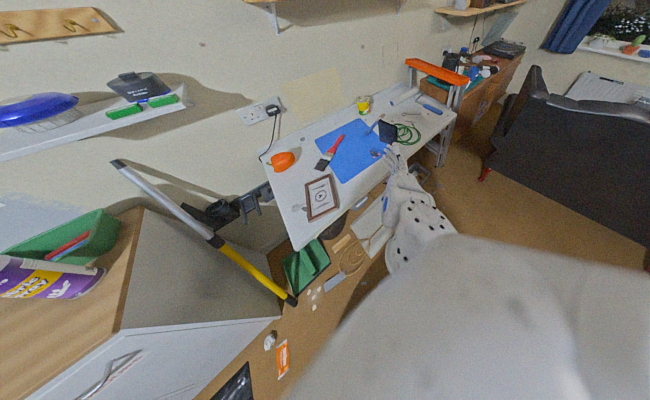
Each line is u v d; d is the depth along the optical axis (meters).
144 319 0.426
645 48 1.481
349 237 1.194
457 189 1.474
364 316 0.056
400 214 0.261
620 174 0.801
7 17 0.316
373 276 1.043
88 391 0.397
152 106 0.405
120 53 0.420
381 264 1.087
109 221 0.493
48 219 0.464
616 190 0.868
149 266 0.497
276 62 0.658
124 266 0.443
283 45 0.647
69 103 0.359
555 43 1.654
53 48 0.363
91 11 0.366
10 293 0.327
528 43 1.942
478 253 0.069
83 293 0.402
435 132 0.915
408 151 0.814
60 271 0.372
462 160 1.707
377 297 0.061
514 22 1.950
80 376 0.370
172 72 0.492
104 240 0.461
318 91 0.837
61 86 0.389
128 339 0.404
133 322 0.406
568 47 1.618
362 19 0.819
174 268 0.557
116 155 0.493
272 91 0.696
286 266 1.064
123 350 0.408
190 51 0.496
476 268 0.061
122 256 0.459
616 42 1.580
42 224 0.461
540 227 1.255
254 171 0.806
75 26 0.362
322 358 0.051
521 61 2.069
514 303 0.050
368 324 0.052
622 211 0.933
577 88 1.736
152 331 0.437
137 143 0.510
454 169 1.627
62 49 0.370
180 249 0.611
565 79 1.847
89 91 0.416
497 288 0.054
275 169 0.697
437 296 0.053
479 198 1.416
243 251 0.927
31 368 0.328
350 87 0.964
